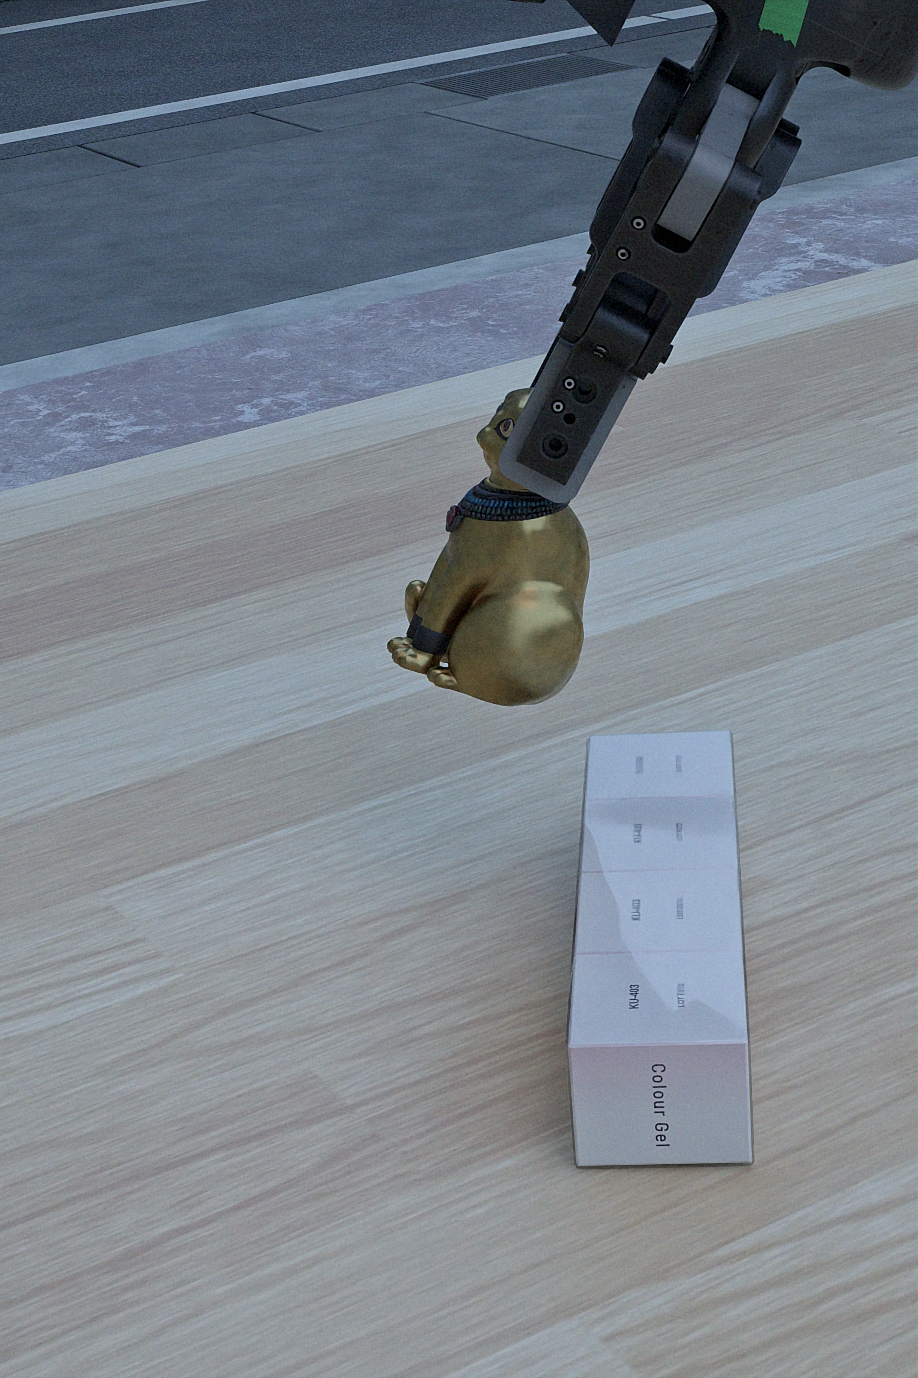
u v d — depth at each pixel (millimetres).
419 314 1209
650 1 7641
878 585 839
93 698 803
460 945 637
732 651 797
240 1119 571
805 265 1236
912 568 850
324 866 683
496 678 631
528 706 770
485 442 627
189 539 935
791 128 611
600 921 576
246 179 5692
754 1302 496
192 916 663
